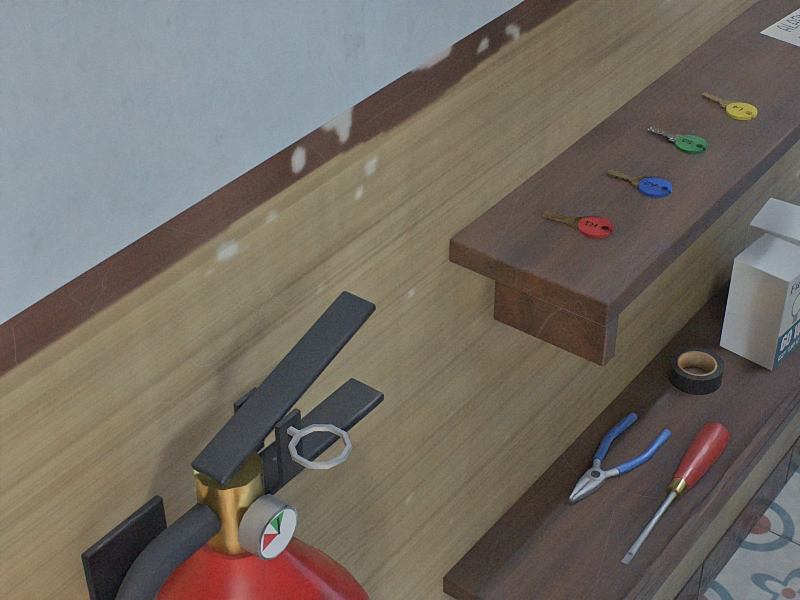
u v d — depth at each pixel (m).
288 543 0.710
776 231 1.395
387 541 1.058
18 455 0.681
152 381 0.747
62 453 0.708
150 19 0.646
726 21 1.238
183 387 0.772
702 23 1.194
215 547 0.678
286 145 0.769
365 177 0.846
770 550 2.025
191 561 0.695
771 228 1.399
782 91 1.136
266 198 0.771
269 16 0.716
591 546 1.198
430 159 0.902
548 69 0.991
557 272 0.928
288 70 0.746
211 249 0.747
